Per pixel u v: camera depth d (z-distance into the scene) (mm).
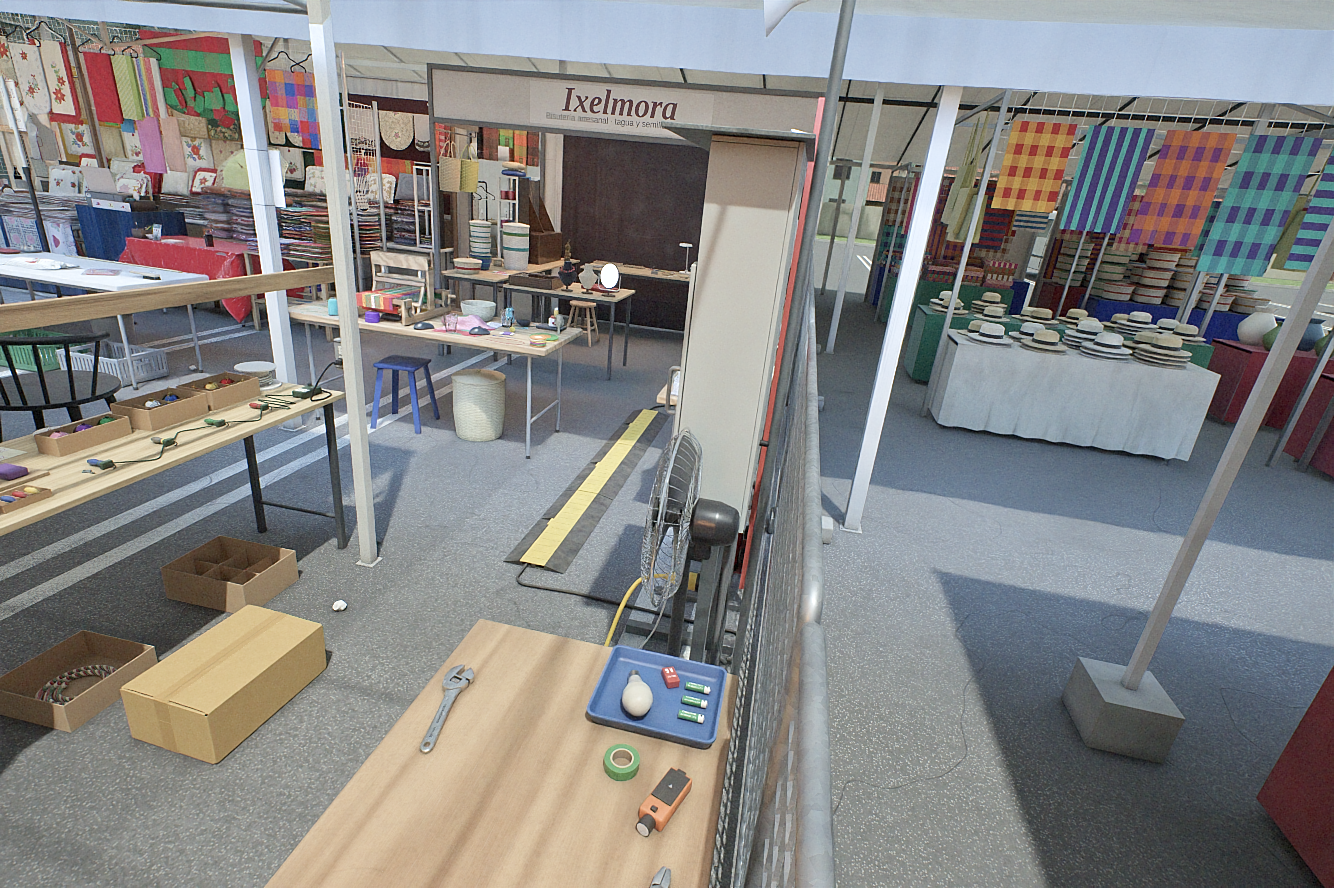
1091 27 2535
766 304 1497
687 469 1537
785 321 2366
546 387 5635
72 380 3243
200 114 6362
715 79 9662
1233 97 2518
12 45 6479
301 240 6752
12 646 2282
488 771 1103
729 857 1789
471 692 1265
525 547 3134
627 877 958
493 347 3869
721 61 2837
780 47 2770
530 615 2684
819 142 1645
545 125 5322
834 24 2700
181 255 6330
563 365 6357
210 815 1772
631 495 3815
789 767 870
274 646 2112
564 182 8002
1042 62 2600
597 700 1261
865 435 3456
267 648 2101
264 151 3679
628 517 3557
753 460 1636
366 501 2800
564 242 8257
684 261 8024
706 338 1554
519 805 1050
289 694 2147
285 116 6160
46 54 6439
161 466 2011
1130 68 2556
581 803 1063
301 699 2167
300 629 2198
